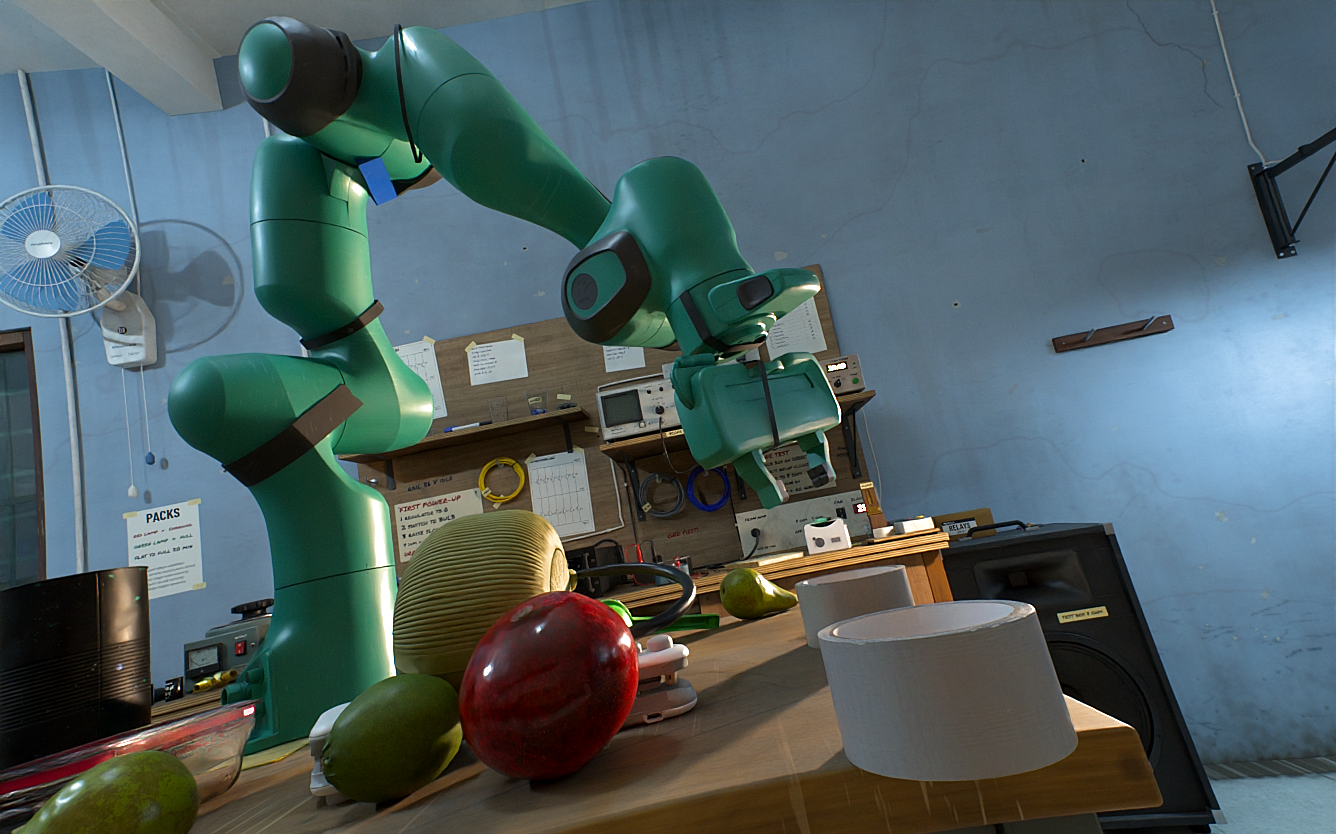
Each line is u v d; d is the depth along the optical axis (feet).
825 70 9.825
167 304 9.674
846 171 9.597
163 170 9.954
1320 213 9.234
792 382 2.164
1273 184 9.169
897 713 0.948
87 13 8.525
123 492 9.317
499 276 9.576
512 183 2.472
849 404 8.080
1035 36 9.751
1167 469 8.839
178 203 9.880
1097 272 9.239
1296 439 8.843
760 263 9.454
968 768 0.913
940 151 9.579
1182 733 6.991
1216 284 9.154
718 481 8.962
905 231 9.434
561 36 10.062
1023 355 9.115
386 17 9.864
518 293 9.528
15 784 1.541
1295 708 8.423
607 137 9.818
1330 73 9.485
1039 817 1.013
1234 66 9.558
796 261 9.436
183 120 10.051
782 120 9.747
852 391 7.893
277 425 2.531
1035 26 9.771
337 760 1.333
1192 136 9.450
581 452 9.092
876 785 1.021
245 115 10.040
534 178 2.492
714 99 9.836
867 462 8.985
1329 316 9.044
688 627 2.662
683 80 9.896
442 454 9.166
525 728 1.153
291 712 2.430
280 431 2.535
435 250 9.666
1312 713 8.412
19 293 8.840
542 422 8.829
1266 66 9.537
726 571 6.722
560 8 10.122
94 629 2.623
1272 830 6.959
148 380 9.527
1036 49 9.724
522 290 9.533
